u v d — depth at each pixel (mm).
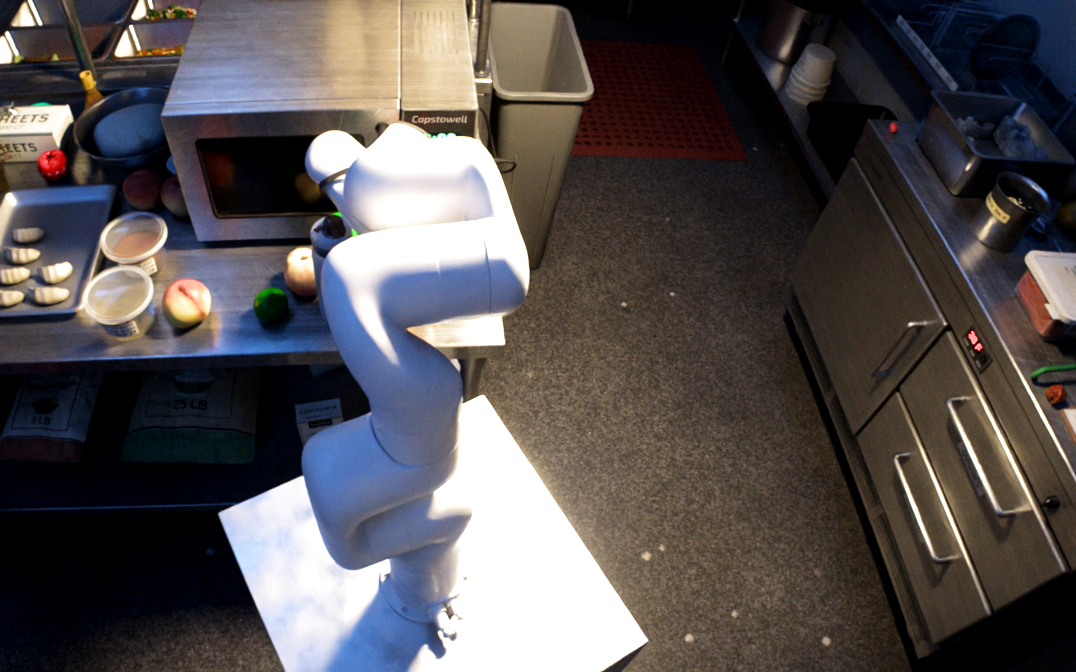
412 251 608
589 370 2413
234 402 1771
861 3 2383
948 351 1648
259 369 1882
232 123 1147
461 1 1406
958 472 1619
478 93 1806
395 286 601
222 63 1206
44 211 1365
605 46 3590
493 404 2293
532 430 2255
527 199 2344
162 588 1822
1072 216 1693
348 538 722
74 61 1658
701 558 2069
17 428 1678
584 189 2932
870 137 1898
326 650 966
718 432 2330
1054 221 1757
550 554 1091
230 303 1289
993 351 1497
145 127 1430
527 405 2306
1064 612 1685
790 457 2305
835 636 1968
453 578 961
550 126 2111
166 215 1396
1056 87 2091
